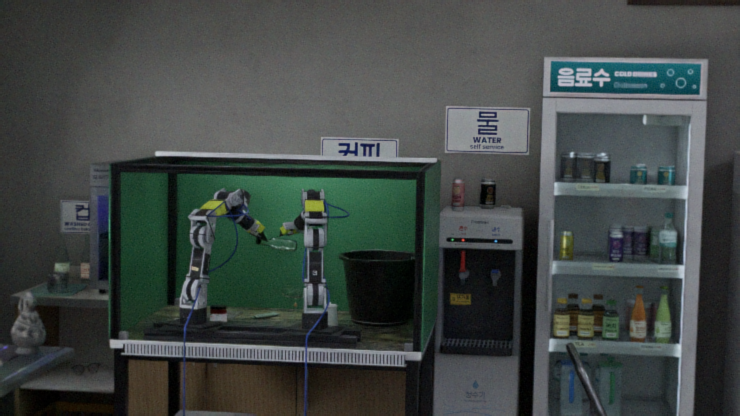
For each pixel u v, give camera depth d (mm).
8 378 4422
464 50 6001
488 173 6038
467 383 5613
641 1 5863
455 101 6027
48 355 4796
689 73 5197
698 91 5199
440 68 6022
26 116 6290
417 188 4649
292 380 5697
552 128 5283
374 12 6037
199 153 5328
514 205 6036
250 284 5580
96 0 6196
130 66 6204
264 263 5565
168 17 6160
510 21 5964
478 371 5602
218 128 6177
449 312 5725
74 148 6274
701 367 5996
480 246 5553
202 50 6153
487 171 6038
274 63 6116
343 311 5531
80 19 6213
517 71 5980
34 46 6253
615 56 5919
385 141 6081
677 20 5871
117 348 4837
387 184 5475
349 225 5509
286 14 6089
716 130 5893
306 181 5513
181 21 6154
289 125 6134
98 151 6261
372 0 6033
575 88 5258
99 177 5821
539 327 5362
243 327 4915
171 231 5574
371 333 5046
